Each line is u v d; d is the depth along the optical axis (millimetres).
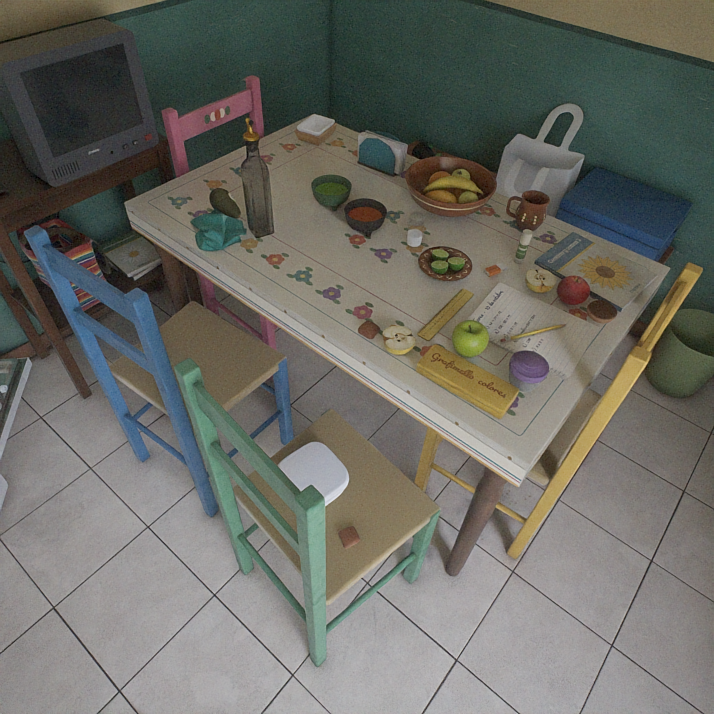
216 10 2018
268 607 1556
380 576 1627
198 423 1024
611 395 1074
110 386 1551
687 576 1663
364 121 2679
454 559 1544
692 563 1691
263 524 1251
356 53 2487
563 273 1391
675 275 2111
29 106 1348
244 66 2240
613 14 1765
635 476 1890
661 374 2099
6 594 1551
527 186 2040
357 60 2504
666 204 1880
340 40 2503
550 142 2136
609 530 1753
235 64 2201
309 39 2437
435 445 1568
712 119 1751
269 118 2490
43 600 1544
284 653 1479
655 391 2151
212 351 1598
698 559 1701
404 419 2012
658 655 1512
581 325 1273
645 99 1841
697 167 1855
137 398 2028
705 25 1630
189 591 1576
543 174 1909
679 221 1814
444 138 2438
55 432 1917
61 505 1736
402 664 1472
